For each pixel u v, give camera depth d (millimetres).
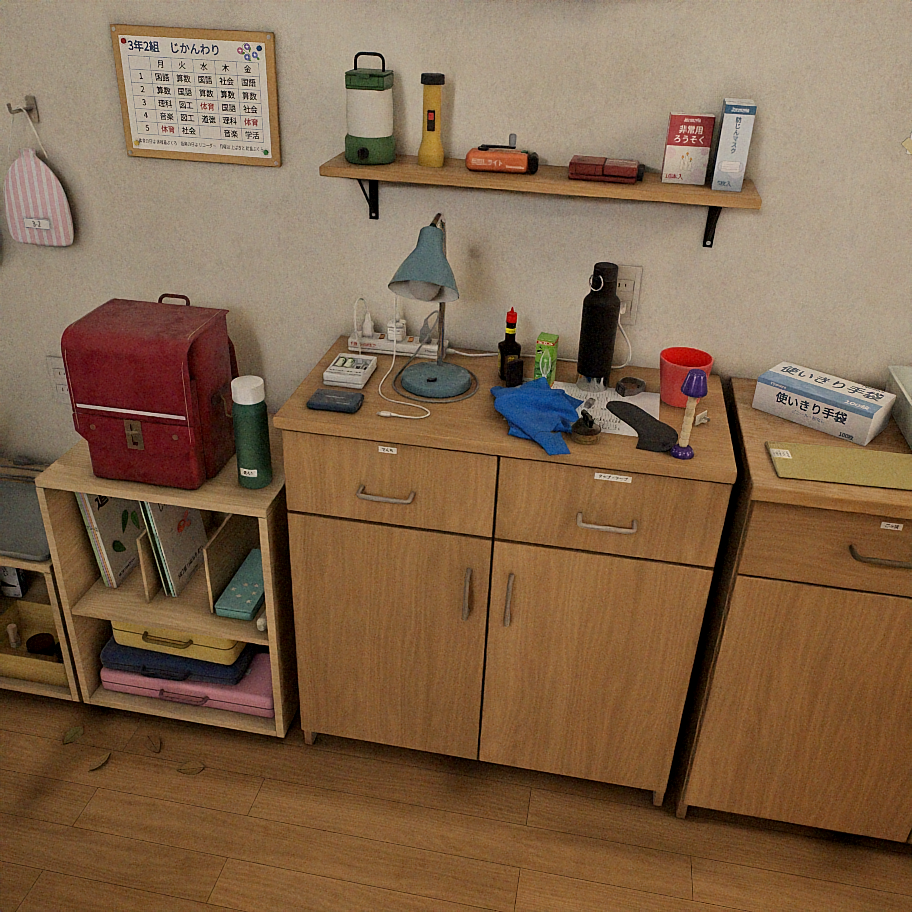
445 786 2086
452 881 1872
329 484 1776
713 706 1831
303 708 2091
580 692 1909
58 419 2364
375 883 1862
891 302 1823
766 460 1626
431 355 1981
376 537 1816
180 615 2080
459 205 1896
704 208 1805
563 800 2062
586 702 1919
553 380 1878
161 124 1919
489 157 1717
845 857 1955
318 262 2017
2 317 2246
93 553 2155
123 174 2005
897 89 1642
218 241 2039
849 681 1738
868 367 1894
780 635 1718
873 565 1609
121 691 2229
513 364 1837
